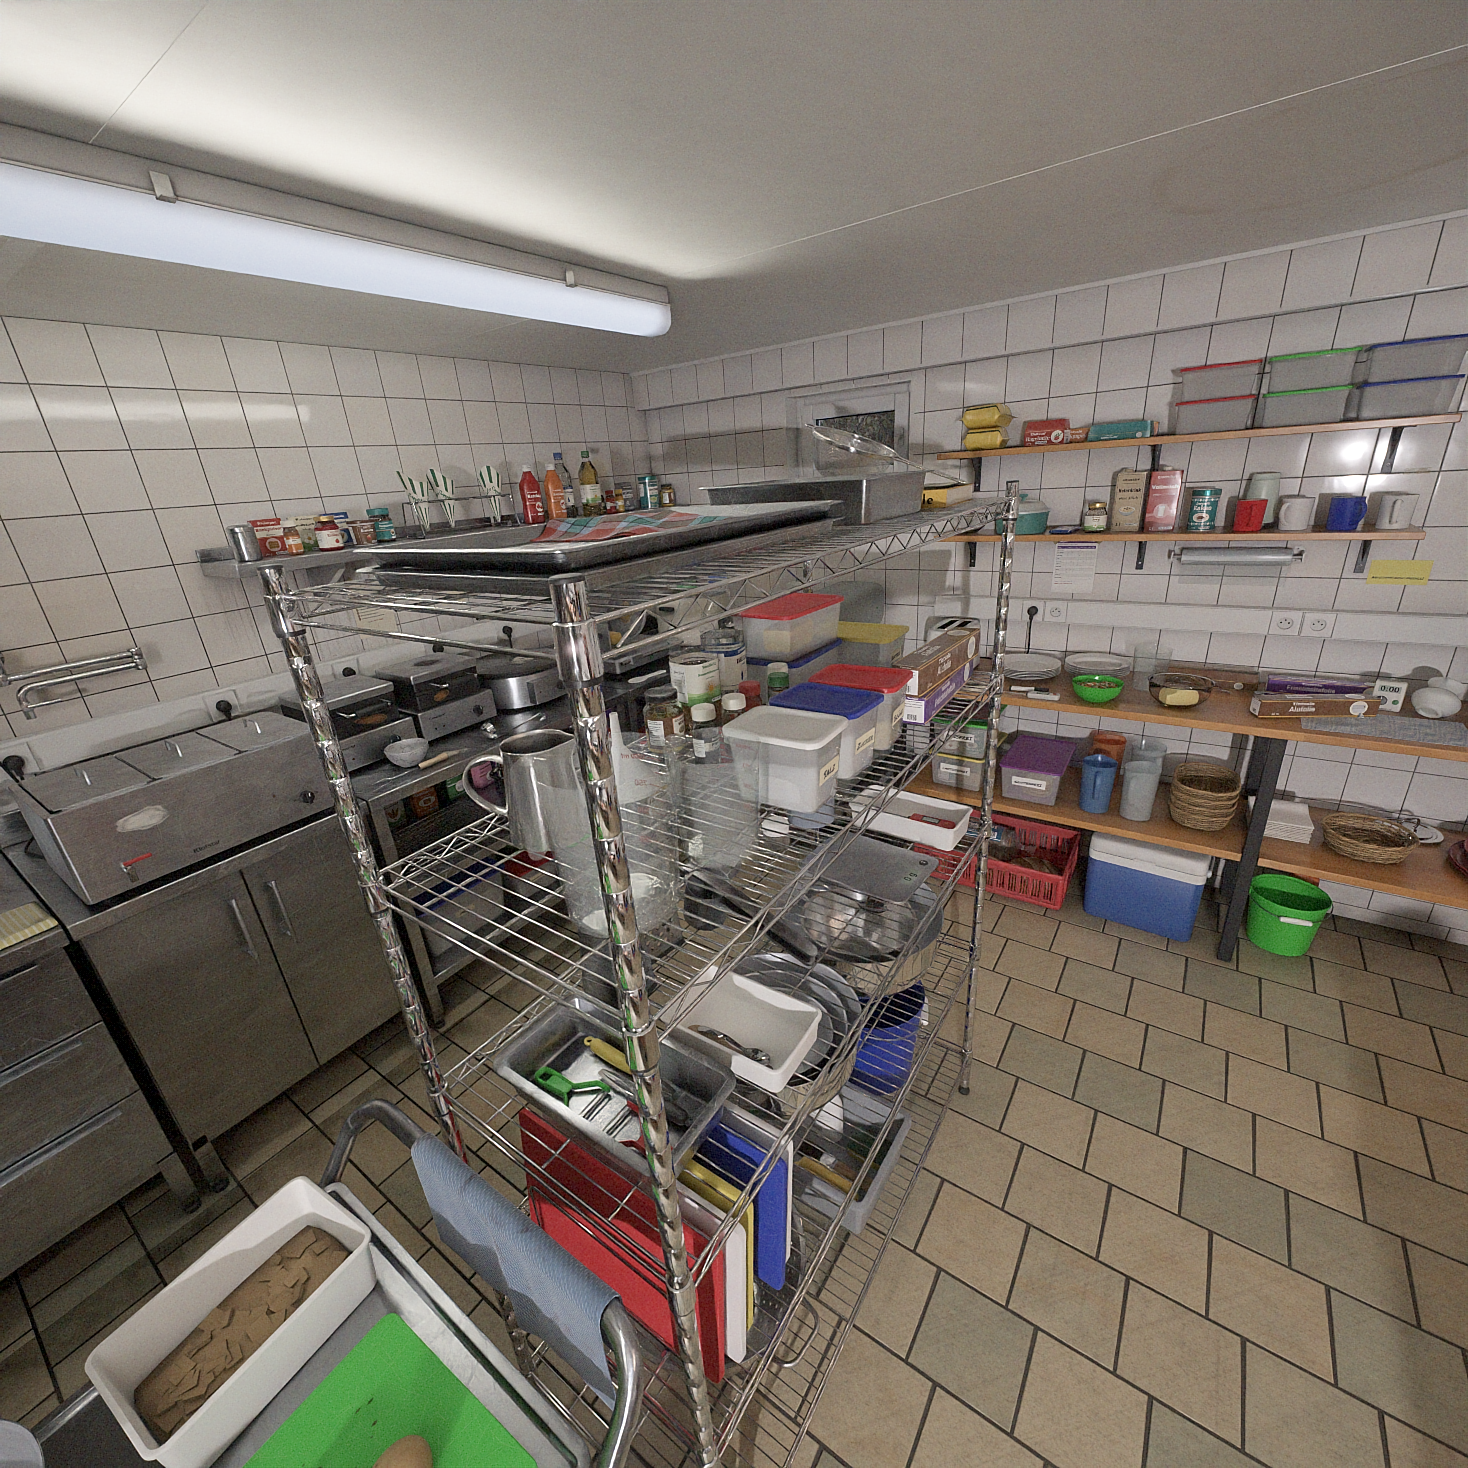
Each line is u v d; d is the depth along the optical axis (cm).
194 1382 69.0
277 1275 78.7
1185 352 220.8
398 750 218.7
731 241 155.1
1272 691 228.4
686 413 337.2
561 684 263.3
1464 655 207.7
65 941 144.2
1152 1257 150.5
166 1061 165.6
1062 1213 160.4
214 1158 178.0
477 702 244.4
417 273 132.3
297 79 83.7
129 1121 161.3
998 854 297.6
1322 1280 144.1
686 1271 72.4
